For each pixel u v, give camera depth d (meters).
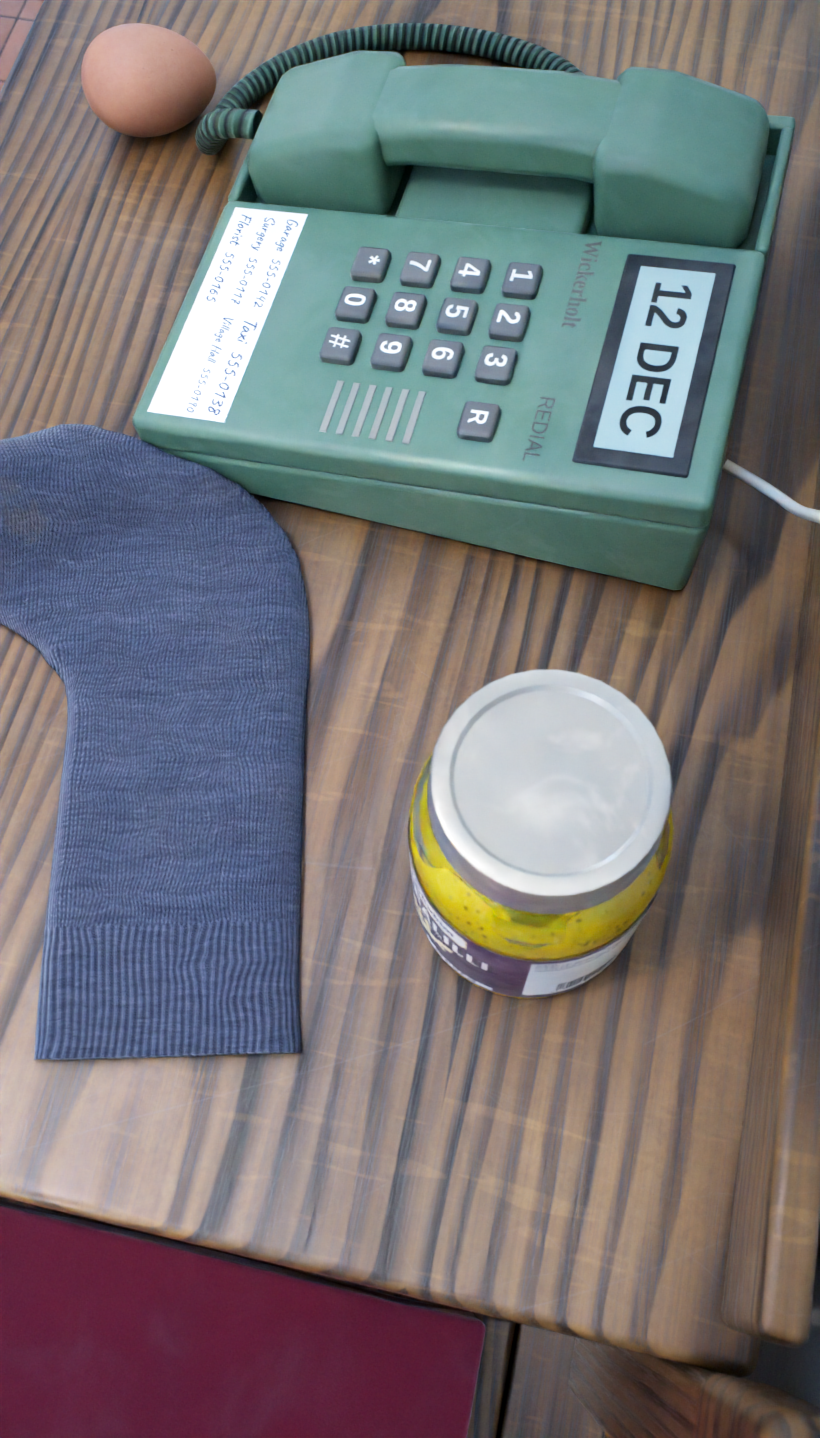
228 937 0.397
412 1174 0.376
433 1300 0.365
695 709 0.433
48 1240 0.603
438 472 0.417
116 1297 0.593
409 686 0.439
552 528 0.429
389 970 0.400
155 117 0.518
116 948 0.396
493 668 0.441
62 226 0.524
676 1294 0.362
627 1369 0.449
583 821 0.303
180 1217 0.373
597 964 0.359
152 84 0.508
